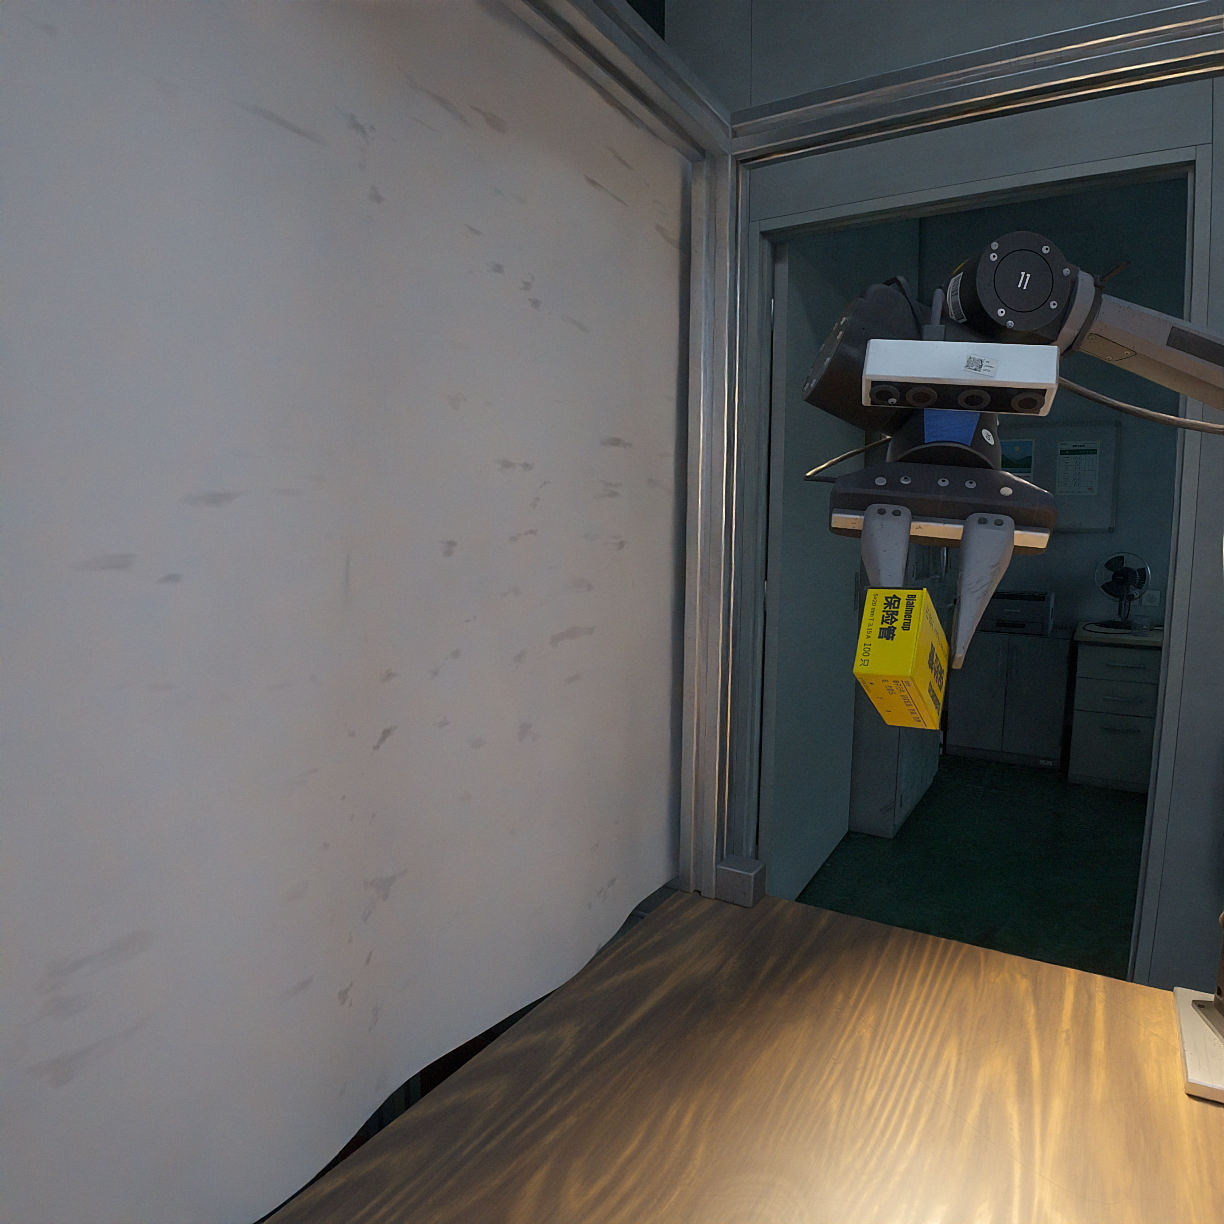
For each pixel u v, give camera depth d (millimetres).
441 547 515
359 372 443
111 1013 344
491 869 572
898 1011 602
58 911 323
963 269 454
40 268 302
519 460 566
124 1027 349
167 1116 366
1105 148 1681
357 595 453
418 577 501
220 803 382
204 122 353
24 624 306
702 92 661
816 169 2028
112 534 336
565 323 595
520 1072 532
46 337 306
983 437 415
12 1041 306
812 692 2658
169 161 342
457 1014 556
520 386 562
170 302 348
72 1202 329
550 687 606
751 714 2292
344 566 441
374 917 483
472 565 538
